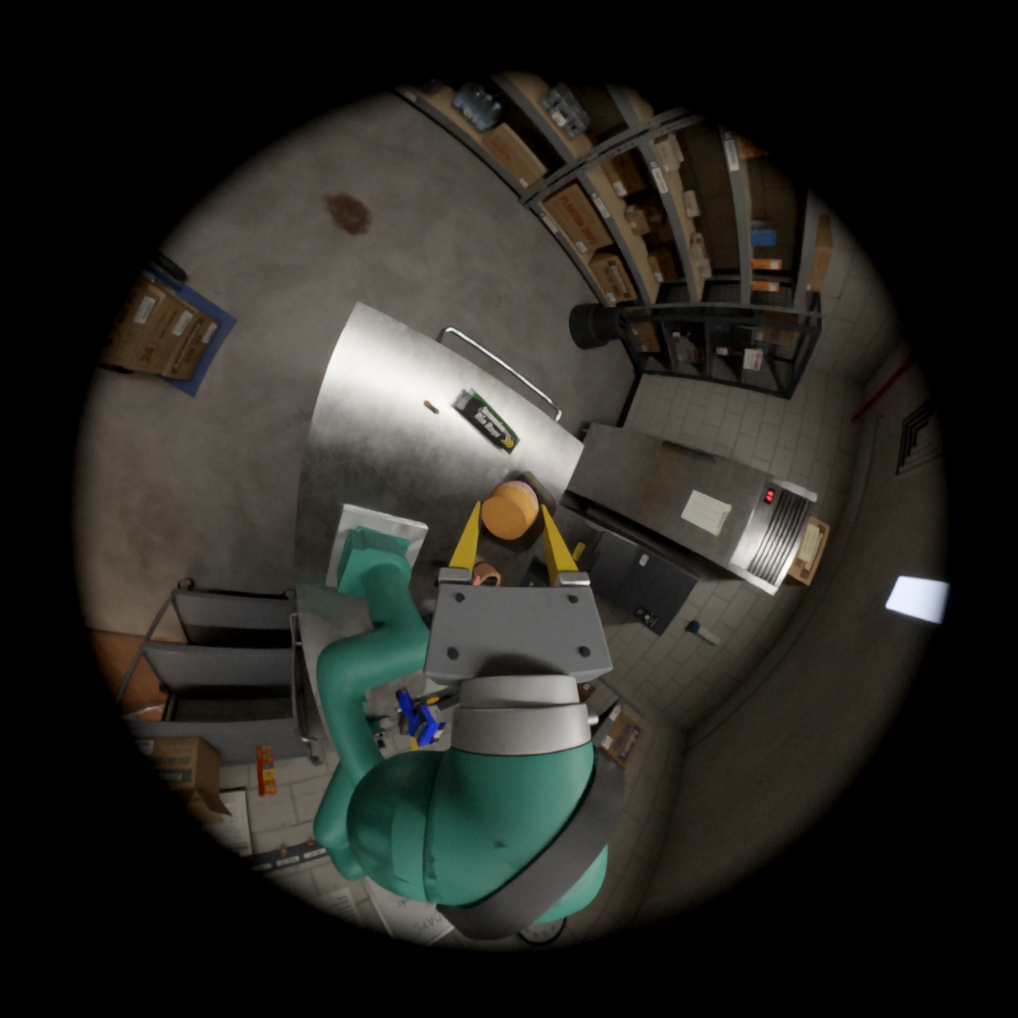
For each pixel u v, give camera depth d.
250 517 0.745
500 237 0.840
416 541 0.491
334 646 0.210
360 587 0.364
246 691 0.534
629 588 1.615
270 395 0.633
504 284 1.037
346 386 0.287
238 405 0.546
